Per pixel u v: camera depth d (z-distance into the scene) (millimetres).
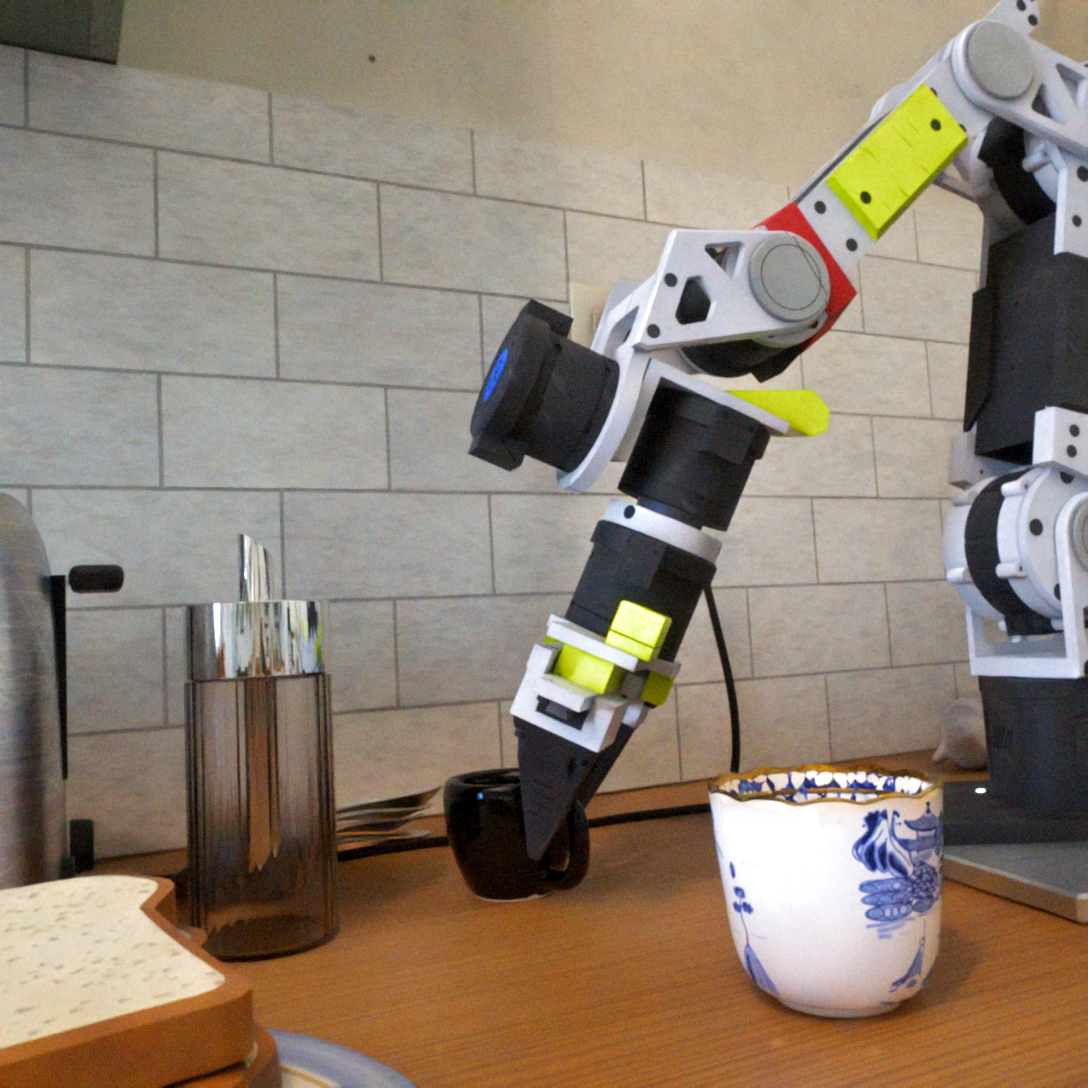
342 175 730
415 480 729
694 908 448
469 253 767
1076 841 486
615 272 822
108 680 629
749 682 837
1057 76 541
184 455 662
